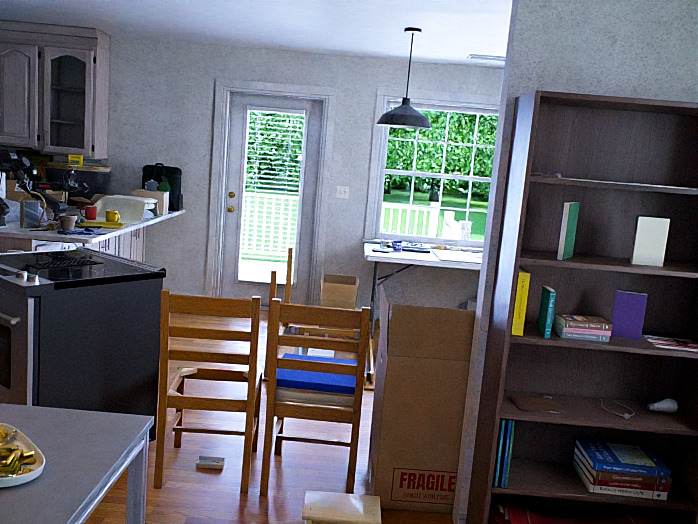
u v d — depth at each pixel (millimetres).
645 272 2419
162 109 6320
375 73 6239
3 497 1468
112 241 5585
